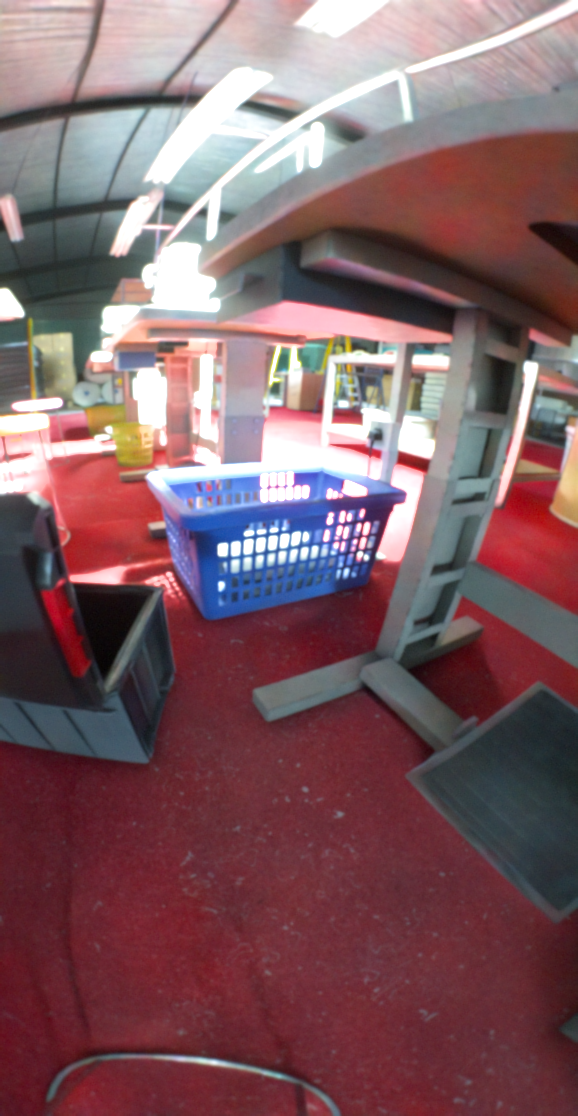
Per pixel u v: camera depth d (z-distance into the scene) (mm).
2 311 1302
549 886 241
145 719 536
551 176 82
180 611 859
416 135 89
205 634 789
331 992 192
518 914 263
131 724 426
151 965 216
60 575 266
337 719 597
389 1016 141
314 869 361
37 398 5972
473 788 379
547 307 354
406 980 198
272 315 399
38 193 4183
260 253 315
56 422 4588
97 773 468
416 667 718
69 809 406
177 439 1846
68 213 5439
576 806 318
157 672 609
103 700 339
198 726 570
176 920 283
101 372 2750
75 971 179
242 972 221
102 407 3375
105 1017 112
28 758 469
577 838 282
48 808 400
